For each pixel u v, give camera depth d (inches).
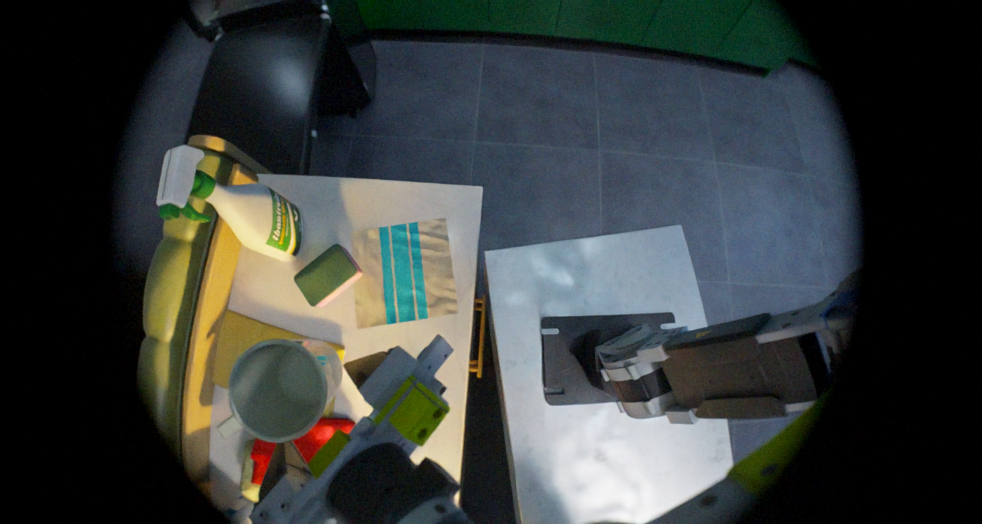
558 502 17.23
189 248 20.27
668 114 63.56
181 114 64.56
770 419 48.48
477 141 61.82
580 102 64.10
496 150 61.32
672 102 64.34
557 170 60.24
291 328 21.06
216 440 19.03
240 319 20.90
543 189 59.27
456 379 20.29
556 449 18.01
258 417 9.63
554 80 65.48
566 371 18.77
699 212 58.13
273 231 18.94
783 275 54.98
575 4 56.05
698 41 59.78
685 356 10.56
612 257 20.91
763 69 65.95
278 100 37.02
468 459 47.91
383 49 67.82
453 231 22.78
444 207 23.24
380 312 21.31
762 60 60.68
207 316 19.41
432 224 22.88
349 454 7.05
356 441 7.21
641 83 65.49
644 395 12.31
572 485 17.47
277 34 39.92
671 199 58.77
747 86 65.94
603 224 57.54
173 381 18.37
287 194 23.55
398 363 8.98
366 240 22.57
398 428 7.41
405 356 9.06
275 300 21.54
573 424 18.36
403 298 21.54
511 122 62.88
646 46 66.23
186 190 13.08
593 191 59.16
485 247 56.49
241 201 16.65
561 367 18.83
